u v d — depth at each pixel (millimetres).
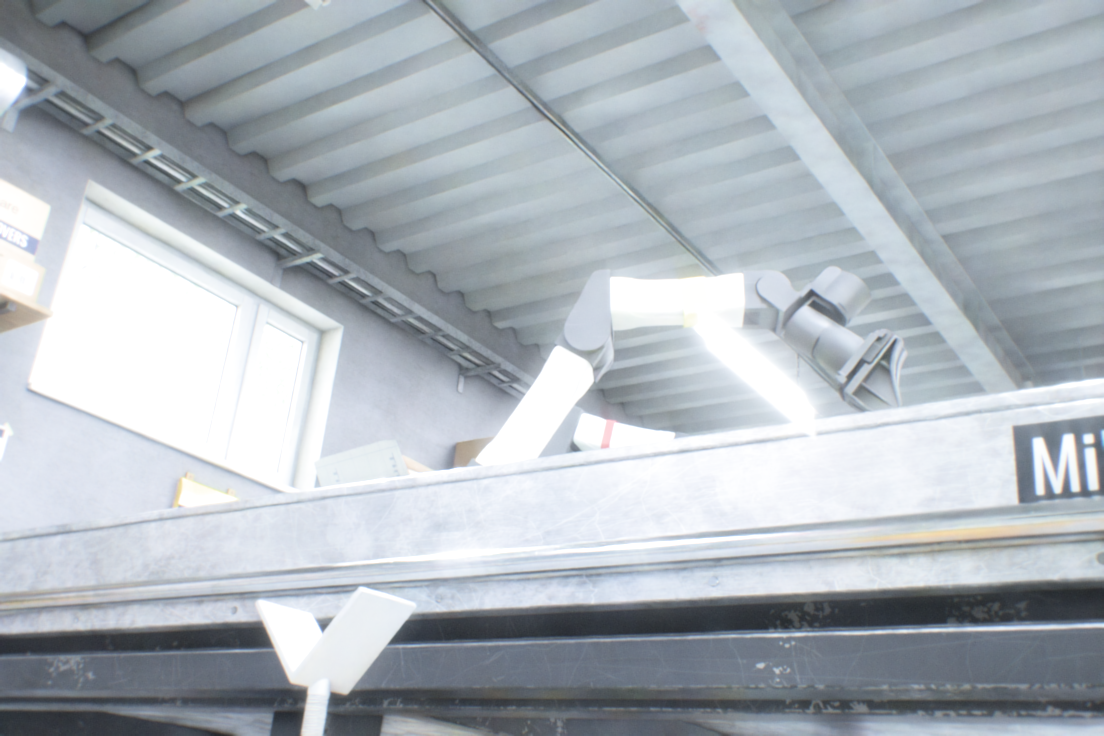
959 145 5208
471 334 7120
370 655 499
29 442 4600
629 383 7998
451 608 932
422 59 5018
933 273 5637
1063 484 715
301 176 6048
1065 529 669
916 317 6809
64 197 4911
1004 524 688
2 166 4697
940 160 5269
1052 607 748
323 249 5770
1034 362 7152
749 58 4292
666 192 5765
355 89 5243
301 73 5123
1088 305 6515
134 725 2520
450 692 888
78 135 5018
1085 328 6755
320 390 6090
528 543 940
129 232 5325
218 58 5080
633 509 893
